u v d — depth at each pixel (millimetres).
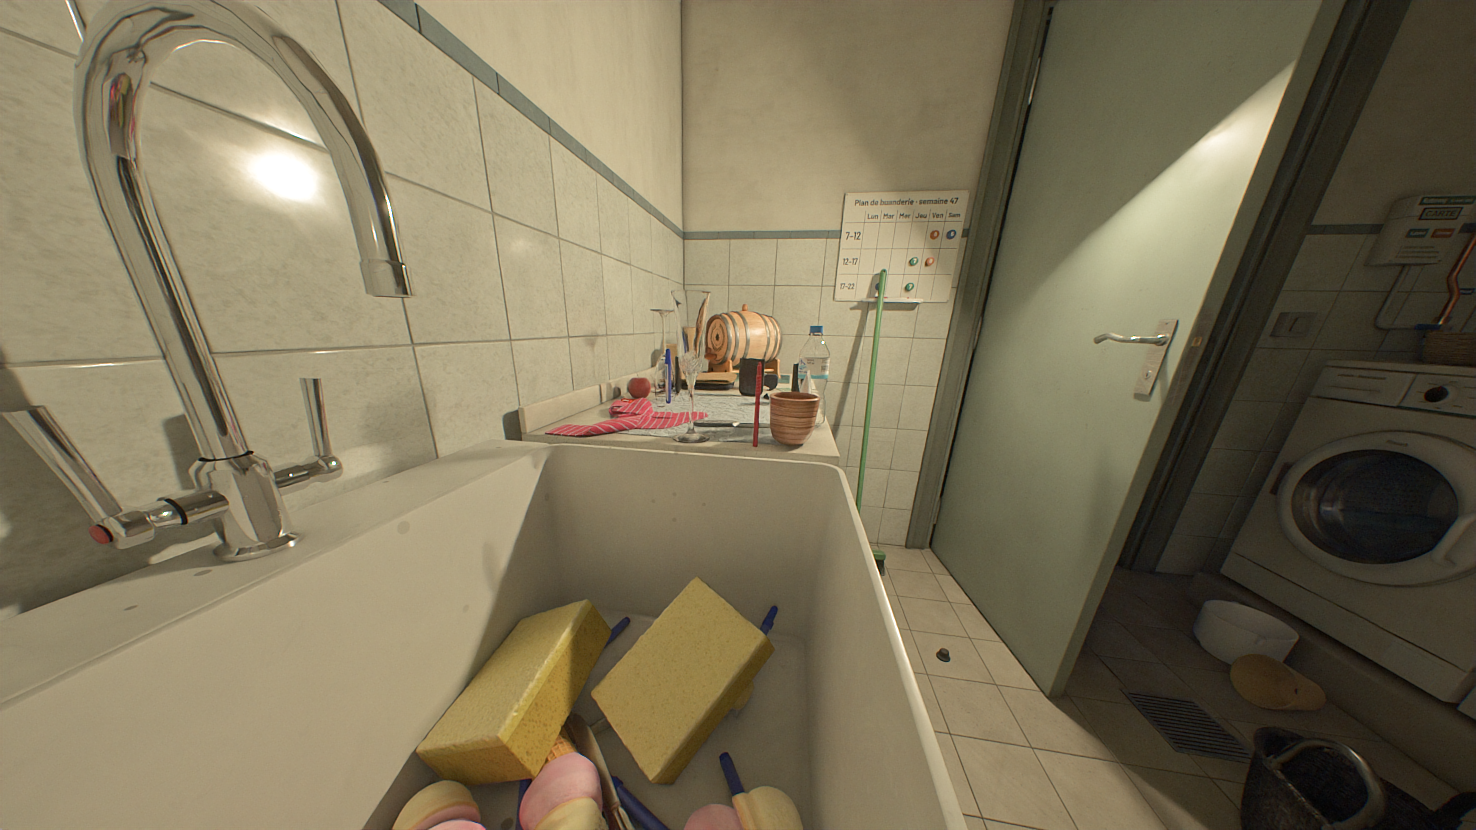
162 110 319
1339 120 1306
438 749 415
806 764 483
